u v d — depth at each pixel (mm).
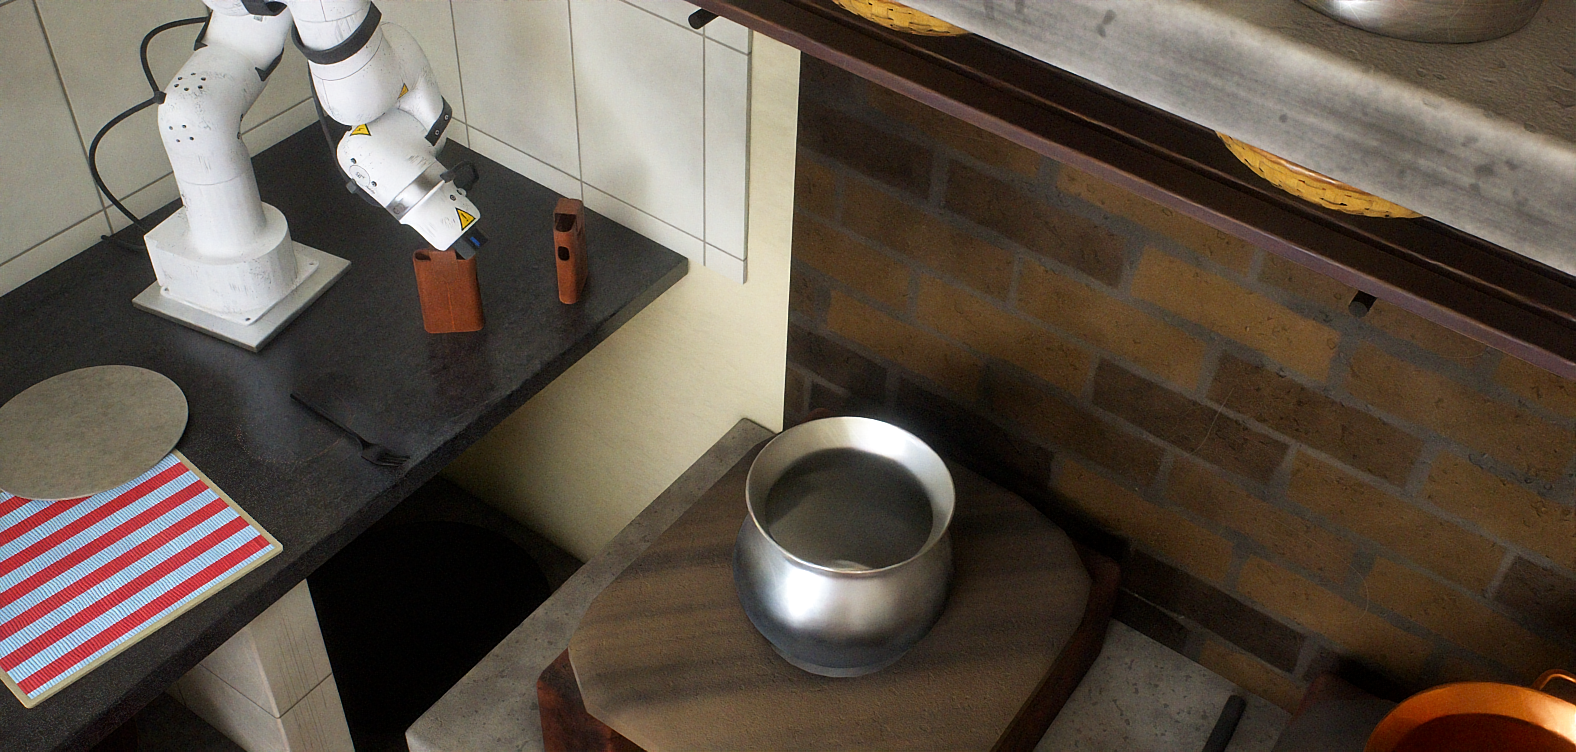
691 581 1617
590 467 2403
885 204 1710
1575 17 479
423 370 1768
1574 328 1067
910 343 1816
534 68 1914
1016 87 1217
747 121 1762
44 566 1517
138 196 1901
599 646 1548
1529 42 465
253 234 1763
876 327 1833
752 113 1760
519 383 1767
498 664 1765
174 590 1509
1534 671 1573
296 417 1697
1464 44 461
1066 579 1666
